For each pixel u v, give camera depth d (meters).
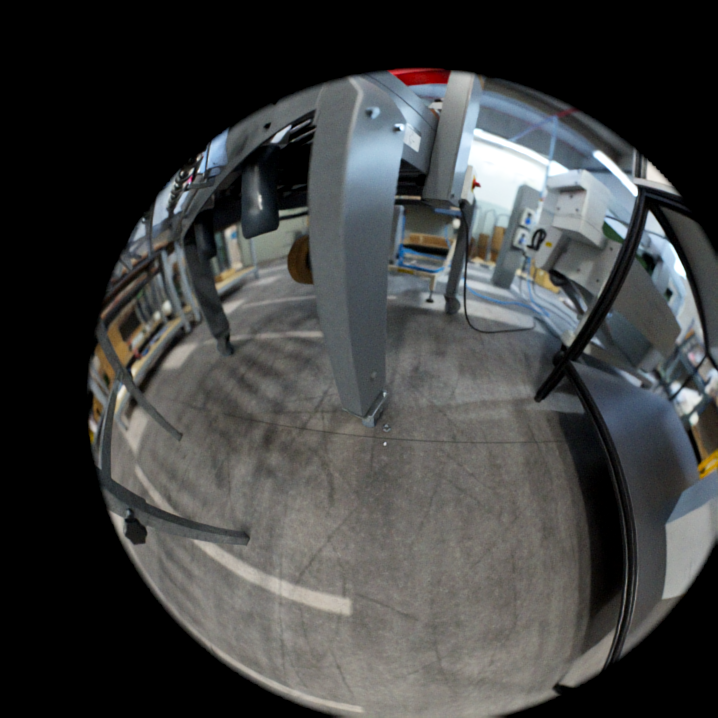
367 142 0.055
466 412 0.588
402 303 1.030
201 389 0.473
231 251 3.070
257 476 0.361
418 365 0.697
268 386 0.547
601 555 0.274
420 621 0.212
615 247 0.273
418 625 0.204
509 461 0.495
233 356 0.617
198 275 0.269
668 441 0.330
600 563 0.255
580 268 0.495
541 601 0.223
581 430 0.601
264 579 0.198
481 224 2.262
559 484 0.453
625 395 0.442
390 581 0.276
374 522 0.361
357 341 0.241
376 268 0.202
